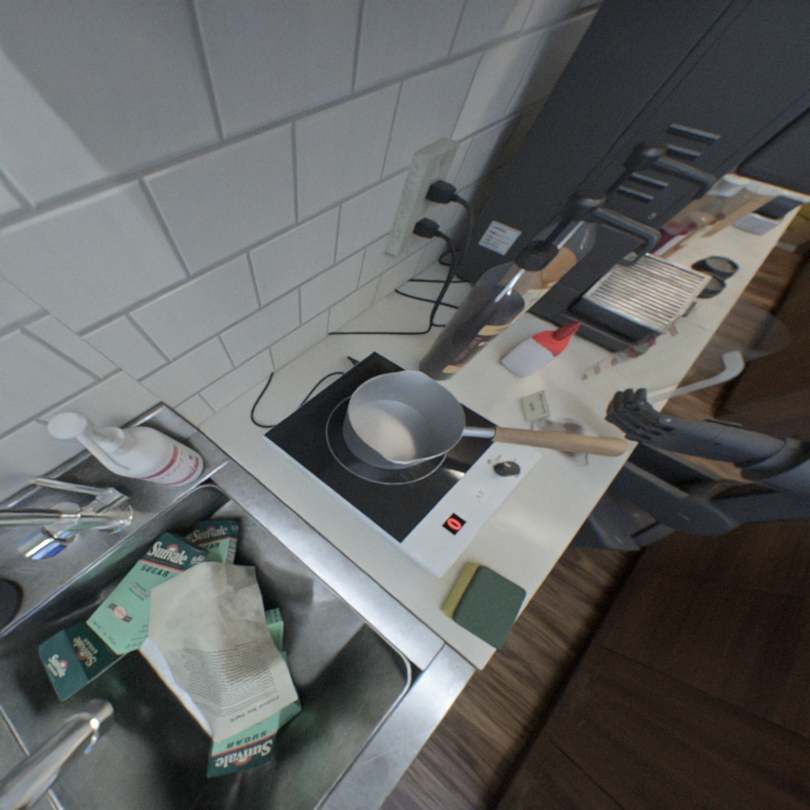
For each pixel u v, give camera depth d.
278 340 0.396
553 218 0.401
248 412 0.432
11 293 0.162
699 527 0.737
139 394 0.292
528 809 0.761
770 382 1.303
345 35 0.179
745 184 0.427
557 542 0.358
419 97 0.252
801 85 0.239
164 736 0.377
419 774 0.895
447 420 0.320
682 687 0.735
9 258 0.151
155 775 0.332
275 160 0.207
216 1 0.133
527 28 0.277
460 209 0.476
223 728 0.324
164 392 0.316
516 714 0.958
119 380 0.261
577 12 0.308
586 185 0.358
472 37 0.242
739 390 1.401
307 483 0.387
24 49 0.110
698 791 0.597
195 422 0.410
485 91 0.303
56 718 0.311
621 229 0.215
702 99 0.270
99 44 0.121
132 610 0.354
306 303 0.374
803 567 0.751
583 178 0.355
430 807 0.865
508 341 0.497
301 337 0.435
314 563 0.345
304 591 0.504
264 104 0.177
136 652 0.458
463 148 0.353
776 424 1.305
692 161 0.298
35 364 0.200
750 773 0.571
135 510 0.369
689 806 0.591
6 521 0.226
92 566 0.342
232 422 0.425
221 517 0.556
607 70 0.290
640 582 1.020
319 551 0.351
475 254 0.503
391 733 0.281
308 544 0.354
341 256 0.349
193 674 0.365
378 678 0.341
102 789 0.289
